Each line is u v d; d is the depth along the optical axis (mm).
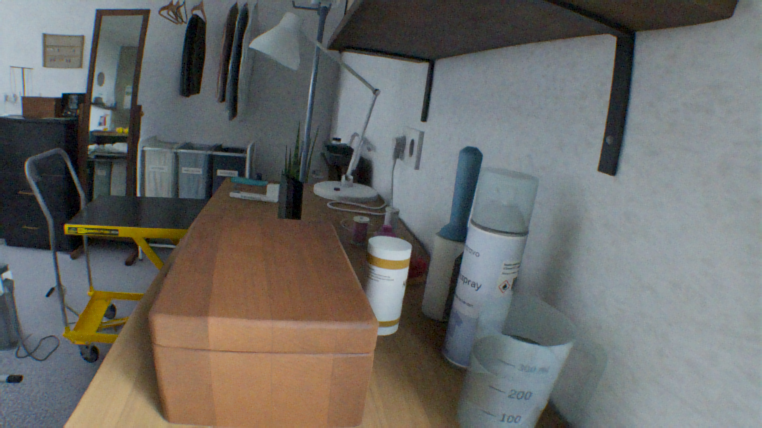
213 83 2639
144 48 2452
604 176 341
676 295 249
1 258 2085
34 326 1558
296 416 292
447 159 725
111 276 2222
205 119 2700
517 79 500
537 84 454
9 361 1317
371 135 1413
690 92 240
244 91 2390
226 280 311
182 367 258
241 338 262
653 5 220
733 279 203
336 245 425
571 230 385
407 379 385
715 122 220
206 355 259
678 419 226
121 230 1346
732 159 208
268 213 847
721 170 216
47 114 2188
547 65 433
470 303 392
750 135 197
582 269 364
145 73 2508
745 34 200
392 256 433
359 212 943
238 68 2430
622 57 303
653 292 273
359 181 1571
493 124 562
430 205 794
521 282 467
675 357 240
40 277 1985
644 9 232
